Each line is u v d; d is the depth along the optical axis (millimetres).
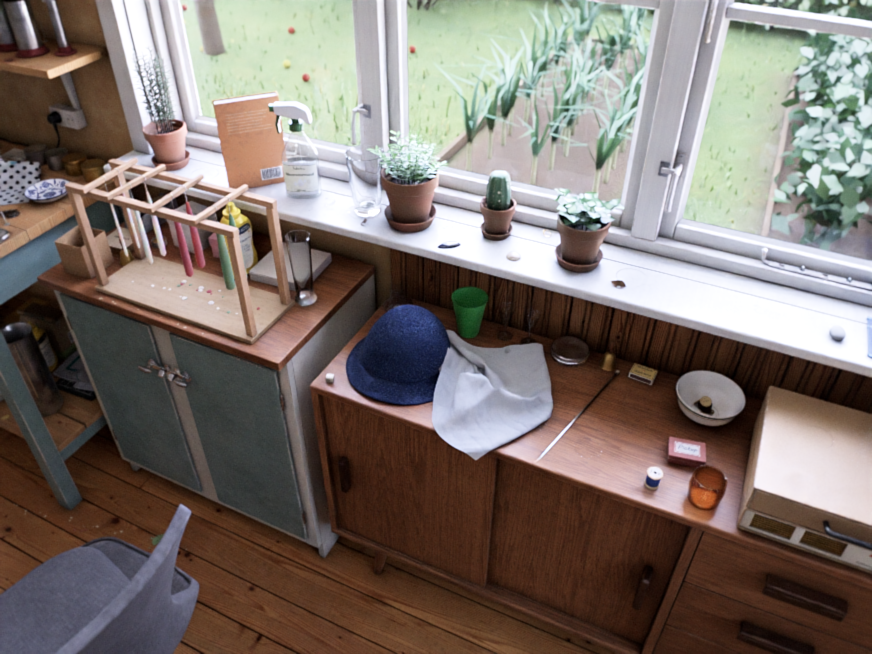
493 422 1460
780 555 1226
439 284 1767
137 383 1895
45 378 2113
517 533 1581
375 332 1536
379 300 1909
